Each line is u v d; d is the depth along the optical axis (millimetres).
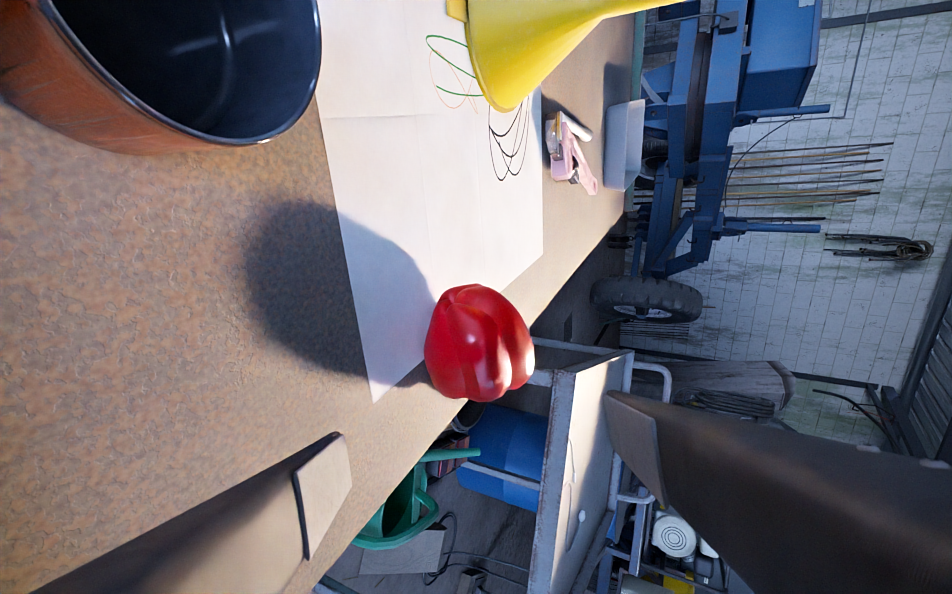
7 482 129
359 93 239
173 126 110
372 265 265
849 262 5502
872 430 6060
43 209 129
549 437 696
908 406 5602
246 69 165
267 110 152
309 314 225
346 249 243
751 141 5525
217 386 184
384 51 253
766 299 6088
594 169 770
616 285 4204
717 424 84
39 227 129
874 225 5260
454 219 347
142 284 155
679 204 4282
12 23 95
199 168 168
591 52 666
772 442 70
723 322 6462
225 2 160
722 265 6193
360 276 256
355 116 238
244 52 165
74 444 142
